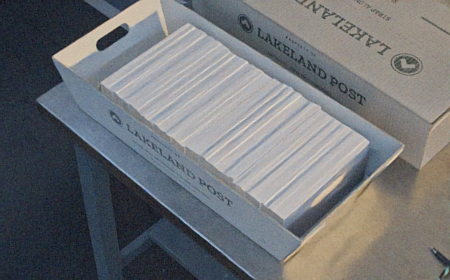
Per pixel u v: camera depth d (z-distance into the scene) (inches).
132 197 106.76
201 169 62.34
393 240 63.96
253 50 70.35
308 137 64.88
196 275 89.39
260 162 63.25
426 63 68.80
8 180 108.44
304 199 61.06
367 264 62.59
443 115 65.51
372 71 68.11
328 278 61.81
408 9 73.06
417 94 66.46
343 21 72.03
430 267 62.38
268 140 64.62
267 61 69.77
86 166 78.11
